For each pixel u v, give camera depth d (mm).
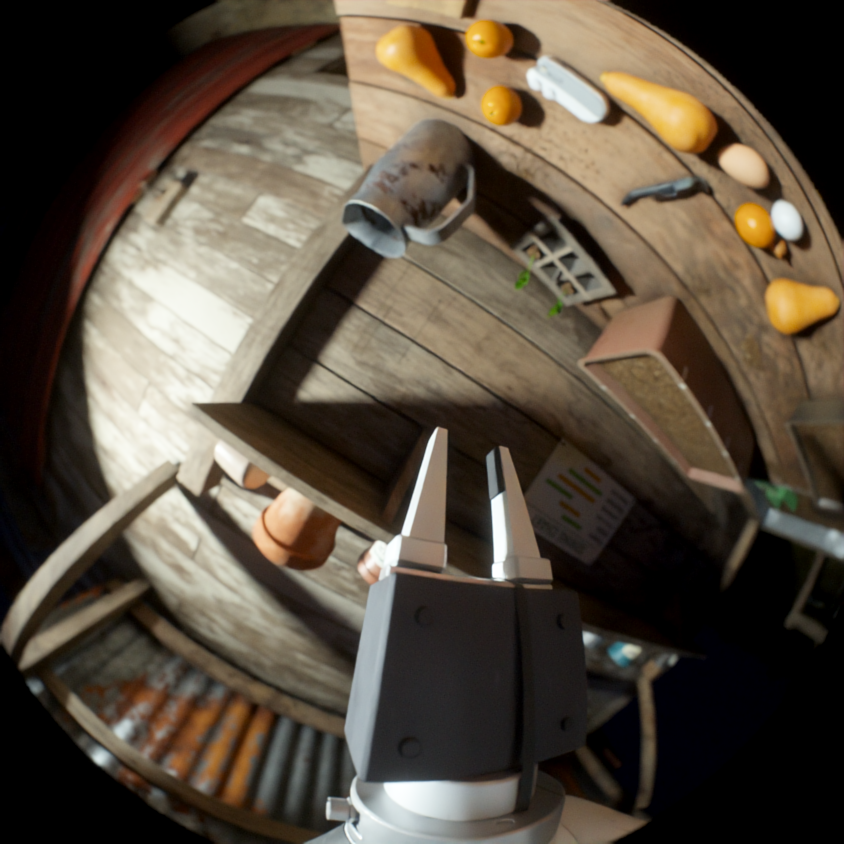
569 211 303
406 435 505
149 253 485
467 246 477
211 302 510
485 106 183
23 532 366
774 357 203
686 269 245
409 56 138
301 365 485
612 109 129
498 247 477
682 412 373
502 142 253
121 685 260
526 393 507
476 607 76
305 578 574
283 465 331
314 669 603
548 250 364
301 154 483
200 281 503
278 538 358
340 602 583
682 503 552
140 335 504
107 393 511
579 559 547
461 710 54
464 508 522
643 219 234
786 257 96
